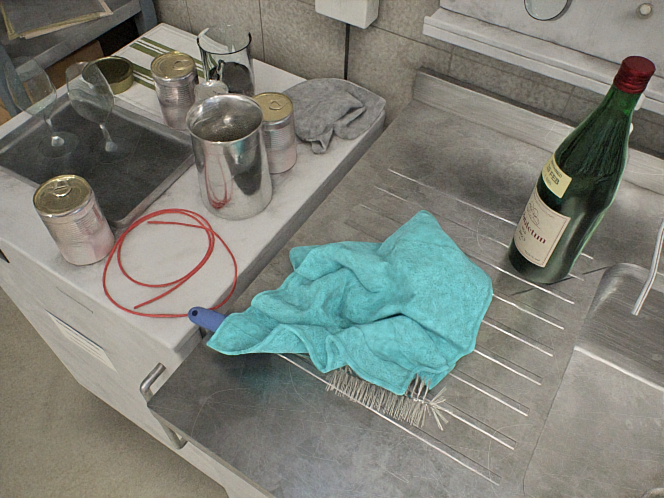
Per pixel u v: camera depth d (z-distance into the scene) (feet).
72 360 4.168
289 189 2.927
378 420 2.069
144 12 3.916
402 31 3.079
